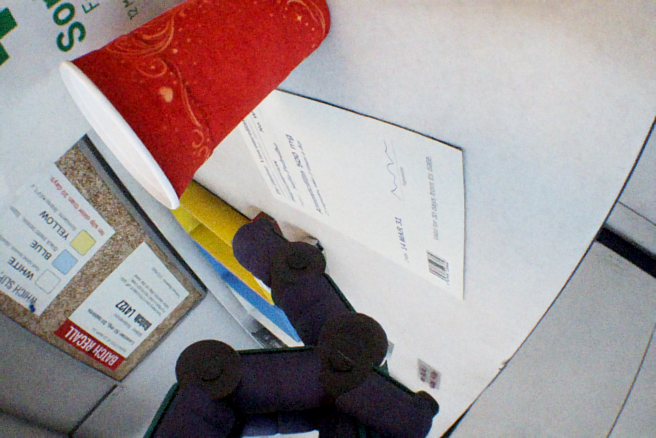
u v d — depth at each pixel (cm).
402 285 36.1
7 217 49.3
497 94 15.1
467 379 42.2
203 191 60.0
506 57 13.5
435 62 16.2
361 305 49.1
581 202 15.5
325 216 36.8
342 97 22.6
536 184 16.9
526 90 13.9
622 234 114.7
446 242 25.7
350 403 6.7
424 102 18.5
